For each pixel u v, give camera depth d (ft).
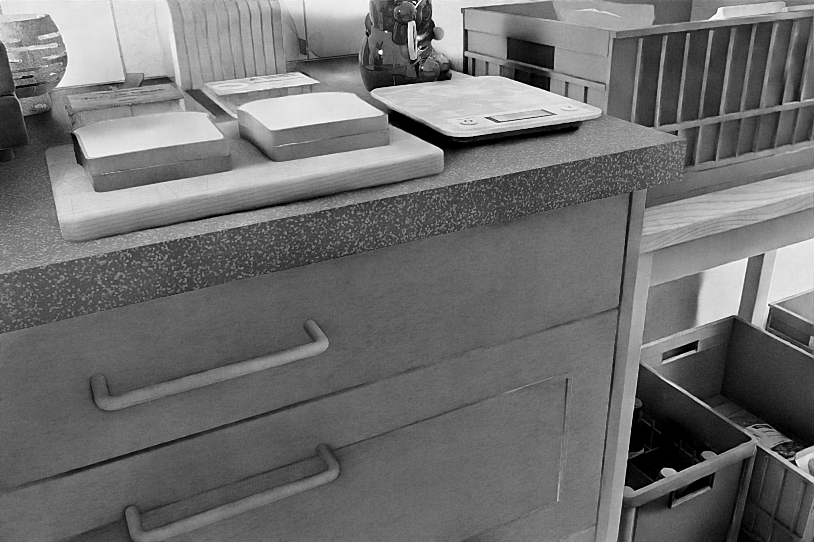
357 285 1.950
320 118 1.886
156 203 1.587
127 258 1.517
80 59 3.133
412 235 1.810
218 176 1.737
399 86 2.631
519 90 2.501
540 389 2.421
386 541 2.365
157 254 1.542
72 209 1.562
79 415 1.737
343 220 1.709
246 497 1.916
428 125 2.152
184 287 1.596
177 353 1.791
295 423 2.028
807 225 3.541
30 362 1.638
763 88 3.233
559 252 2.230
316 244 1.701
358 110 1.955
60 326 1.639
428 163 1.849
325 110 1.967
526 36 3.247
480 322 2.193
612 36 2.771
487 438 2.395
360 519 2.276
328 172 1.741
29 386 1.658
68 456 1.764
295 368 1.960
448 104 2.343
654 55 2.893
